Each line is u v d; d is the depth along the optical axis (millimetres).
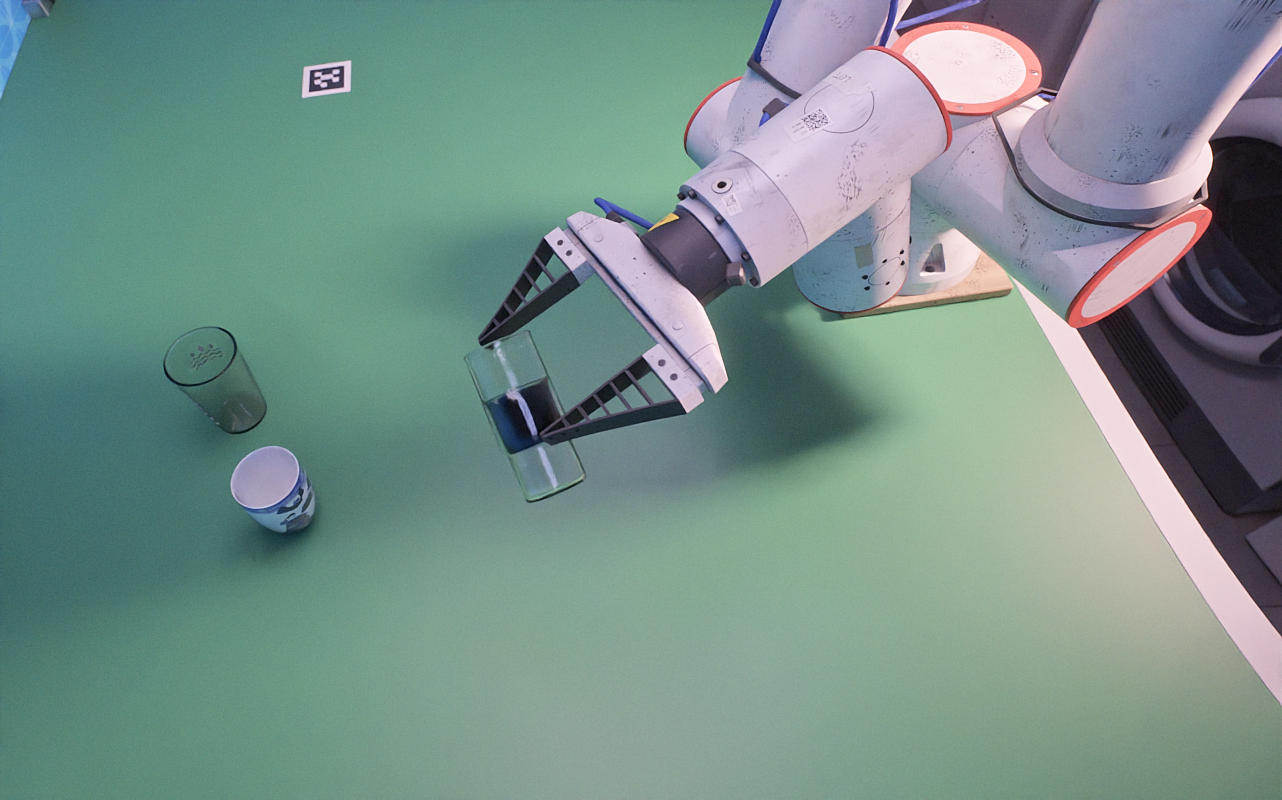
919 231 796
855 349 830
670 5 1176
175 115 1138
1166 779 610
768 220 491
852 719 645
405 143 1066
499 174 1018
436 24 1203
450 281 928
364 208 1006
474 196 1001
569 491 771
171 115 1139
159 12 1282
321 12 1245
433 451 808
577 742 653
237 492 724
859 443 772
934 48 732
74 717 700
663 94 1072
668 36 1138
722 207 493
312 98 1133
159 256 991
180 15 1273
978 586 692
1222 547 1574
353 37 1203
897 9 564
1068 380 790
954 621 678
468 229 971
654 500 758
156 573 765
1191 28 494
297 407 852
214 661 714
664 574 720
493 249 950
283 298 937
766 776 628
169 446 840
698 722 653
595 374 841
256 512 707
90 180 1078
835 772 626
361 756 662
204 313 935
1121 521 712
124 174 1079
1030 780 613
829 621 686
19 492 826
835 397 802
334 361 880
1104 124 564
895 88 491
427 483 789
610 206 581
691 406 485
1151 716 631
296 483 712
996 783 613
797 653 675
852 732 640
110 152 1106
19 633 745
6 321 955
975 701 644
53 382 899
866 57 509
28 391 895
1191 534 704
